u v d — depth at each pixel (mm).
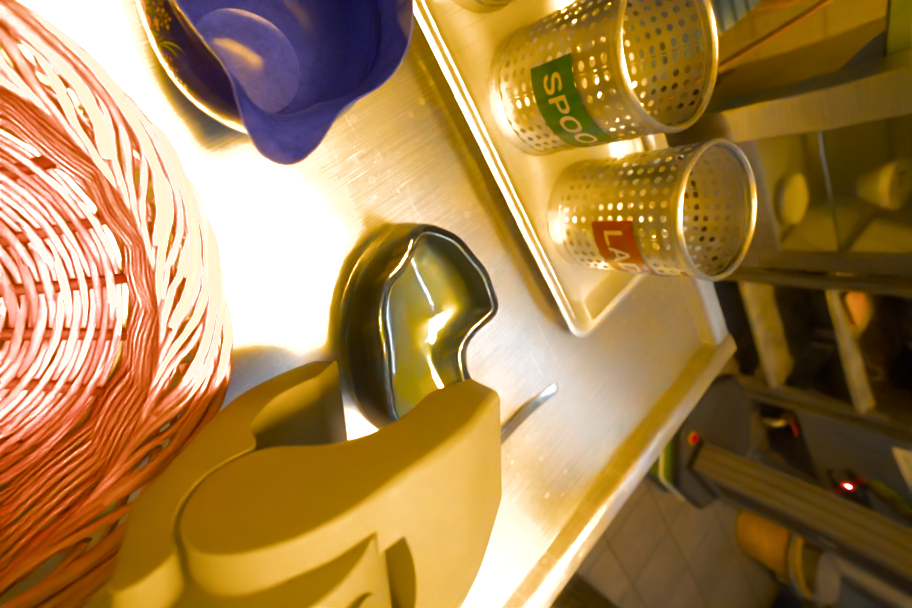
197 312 203
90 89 178
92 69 180
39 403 231
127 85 254
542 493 455
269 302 302
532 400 434
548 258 424
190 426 203
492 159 364
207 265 204
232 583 124
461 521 175
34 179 226
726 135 494
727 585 2540
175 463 154
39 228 224
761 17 1787
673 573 2252
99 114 179
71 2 243
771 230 1721
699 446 1782
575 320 432
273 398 190
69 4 243
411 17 209
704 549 2392
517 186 399
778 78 1603
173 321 198
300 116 198
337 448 158
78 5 244
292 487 142
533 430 441
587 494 492
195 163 273
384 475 146
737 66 1937
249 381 300
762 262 1828
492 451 200
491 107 376
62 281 226
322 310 321
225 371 211
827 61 1525
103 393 244
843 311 1747
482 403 192
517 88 384
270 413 187
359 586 134
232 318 291
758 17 1793
